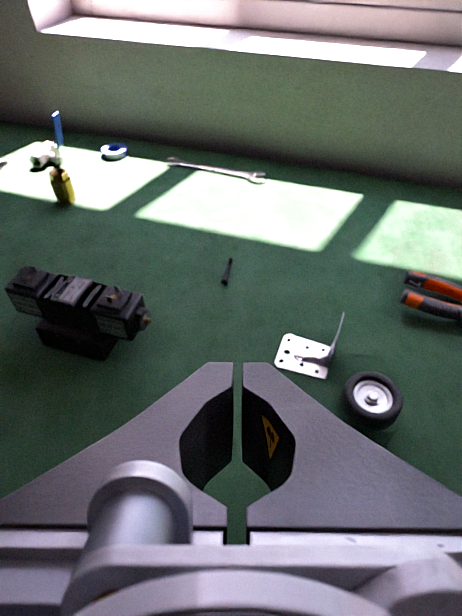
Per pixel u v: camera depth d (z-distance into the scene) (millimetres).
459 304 593
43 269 647
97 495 65
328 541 69
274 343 548
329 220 730
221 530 72
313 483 82
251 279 630
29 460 444
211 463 123
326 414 110
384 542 69
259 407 121
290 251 674
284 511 75
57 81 914
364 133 794
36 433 465
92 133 980
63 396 496
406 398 492
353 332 560
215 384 128
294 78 765
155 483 65
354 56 735
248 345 546
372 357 532
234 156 884
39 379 512
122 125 941
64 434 464
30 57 894
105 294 495
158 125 914
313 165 870
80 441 458
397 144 790
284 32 834
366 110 765
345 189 796
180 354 537
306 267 648
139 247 682
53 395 497
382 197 777
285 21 820
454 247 679
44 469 437
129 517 59
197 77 816
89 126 969
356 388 454
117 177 830
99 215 743
